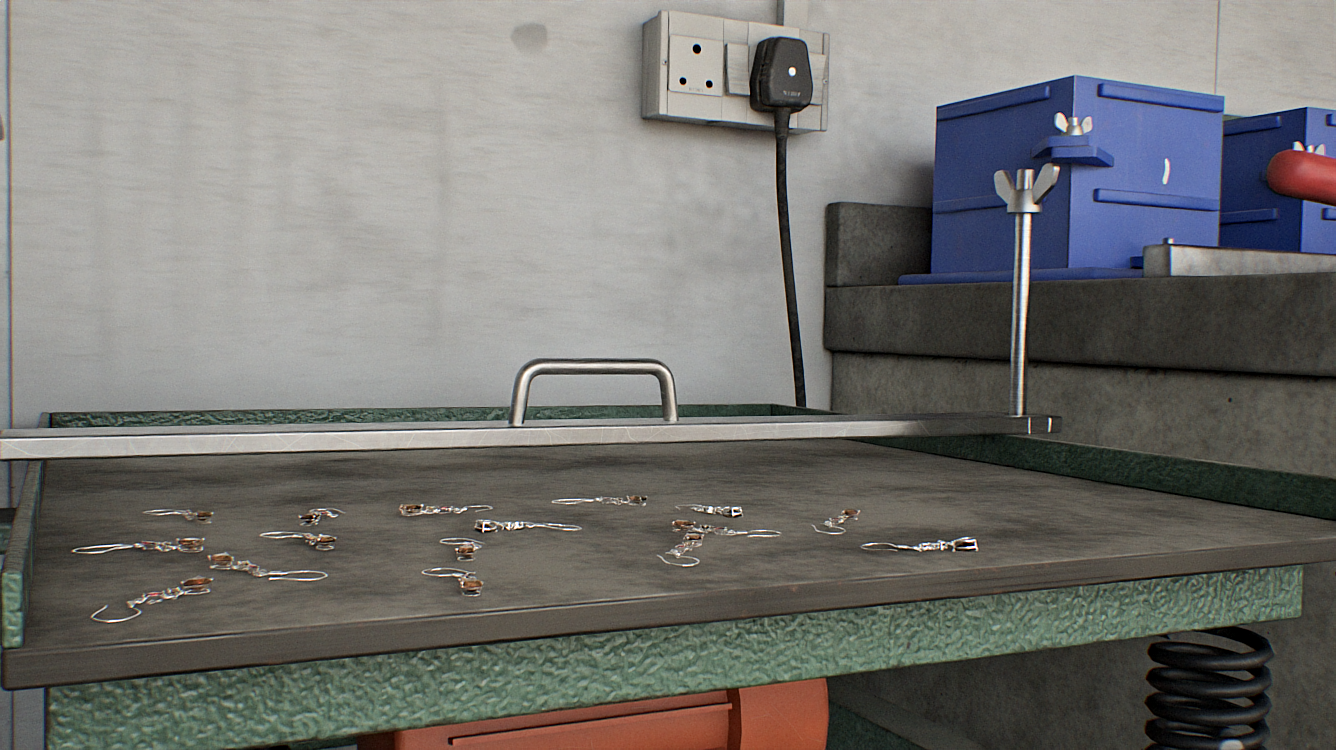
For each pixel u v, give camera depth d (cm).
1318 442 72.8
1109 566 52.0
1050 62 129.5
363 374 100.3
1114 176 99.2
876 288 110.9
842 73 118.5
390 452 86.4
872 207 117.4
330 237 98.6
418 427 67.9
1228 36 140.5
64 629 36.7
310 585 43.3
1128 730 85.9
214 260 94.9
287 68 96.5
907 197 122.5
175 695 40.5
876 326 110.8
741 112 109.2
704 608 43.7
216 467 76.0
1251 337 75.7
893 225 118.6
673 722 70.9
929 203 123.7
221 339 95.4
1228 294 77.2
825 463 84.9
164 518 56.8
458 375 103.7
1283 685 74.9
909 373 108.1
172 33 92.8
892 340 108.6
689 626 48.6
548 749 67.5
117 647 35.5
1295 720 74.2
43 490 62.5
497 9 103.6
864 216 117.1
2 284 88.8
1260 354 75.1
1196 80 138.7
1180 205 102.0
